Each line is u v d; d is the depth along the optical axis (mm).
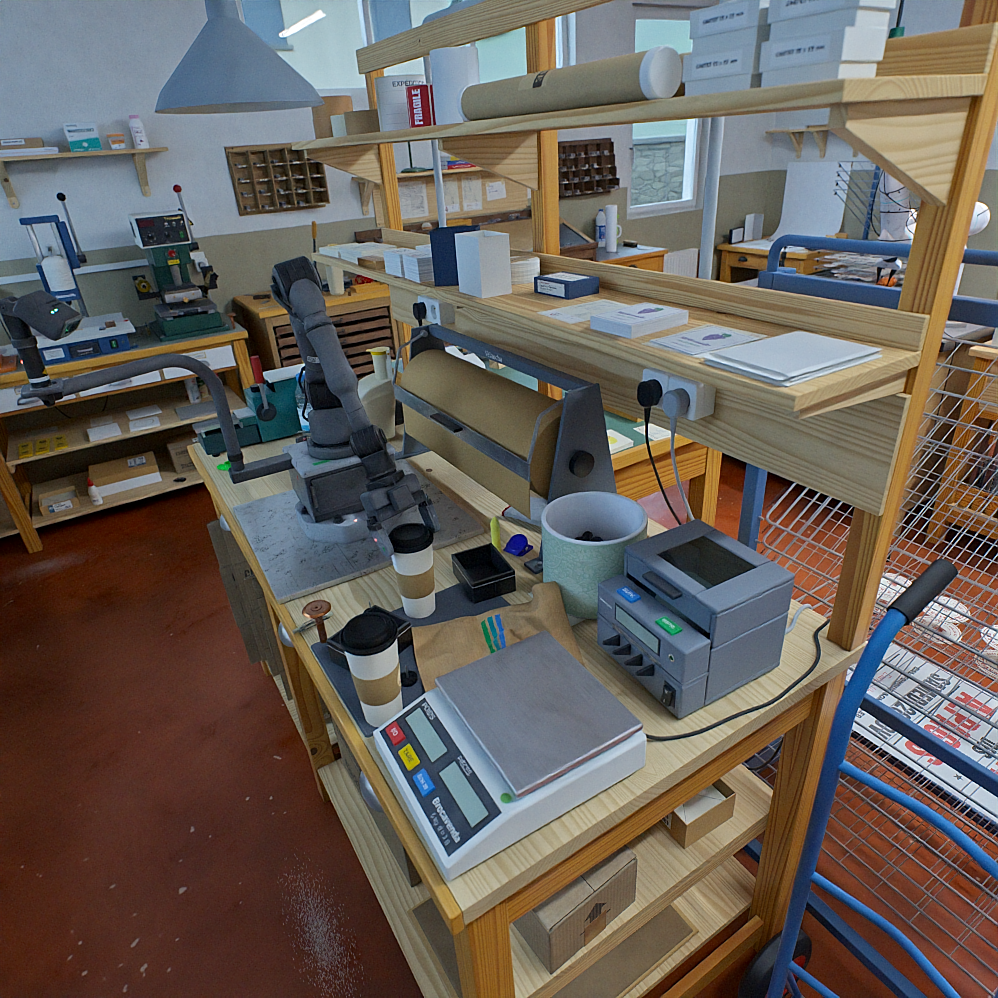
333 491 1425
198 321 3392
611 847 960
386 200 2051
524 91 977
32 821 1944
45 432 3499
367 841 1670
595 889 1101
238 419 1971
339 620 1239
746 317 1047
